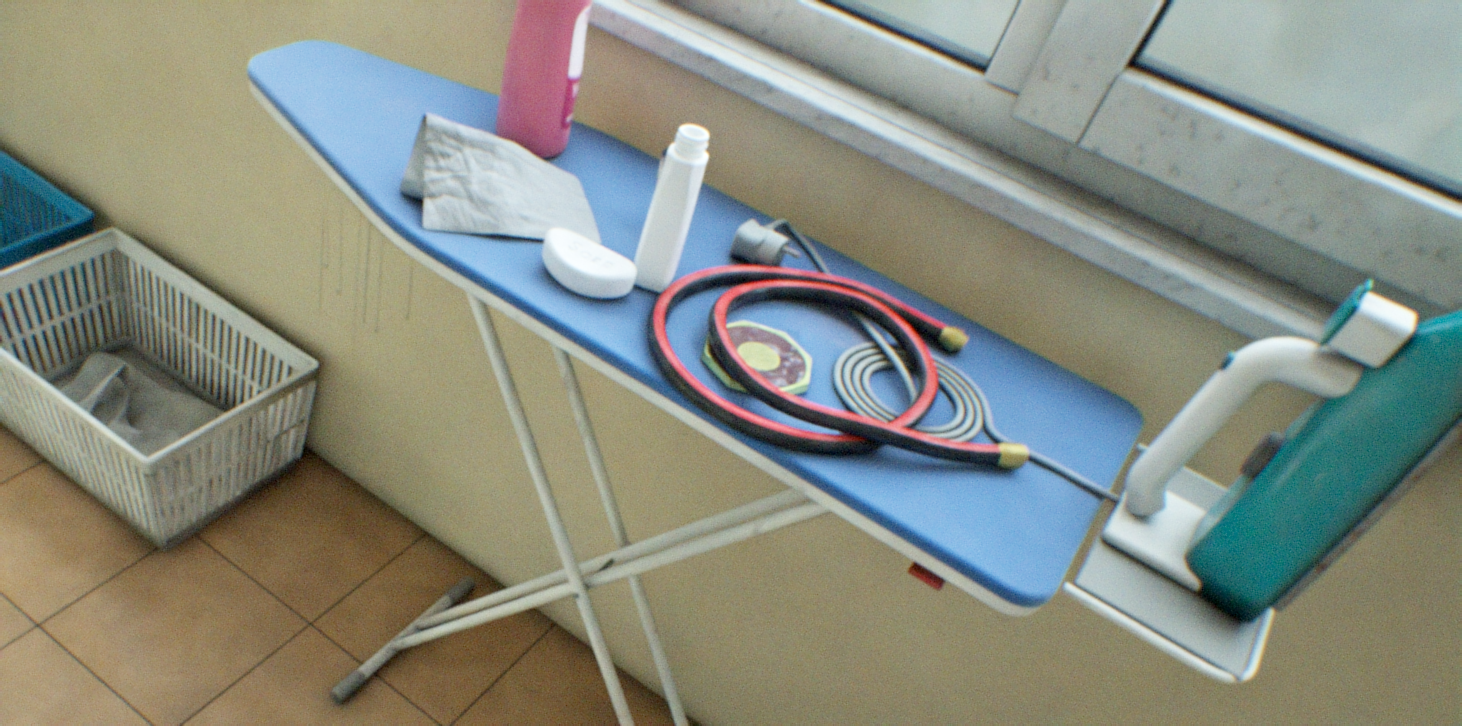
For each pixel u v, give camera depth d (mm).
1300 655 1081
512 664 1768
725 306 955
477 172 1012
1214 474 1038
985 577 810
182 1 1579
